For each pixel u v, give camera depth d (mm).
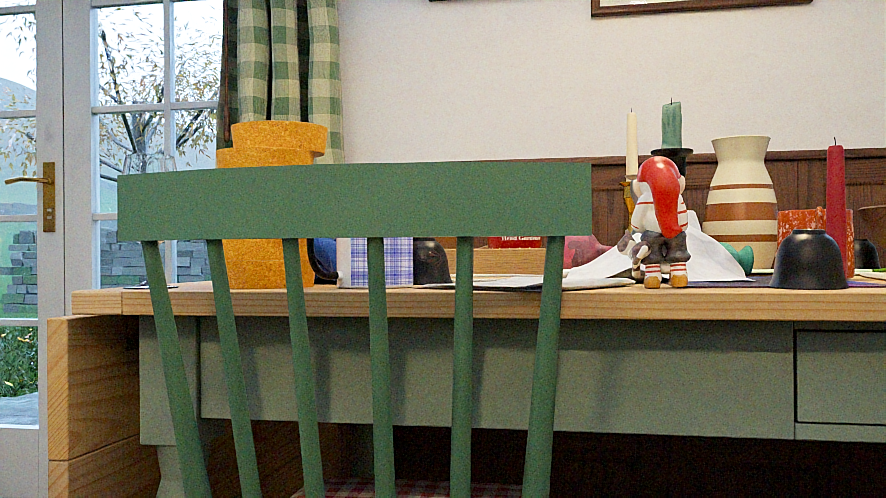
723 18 2007
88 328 891
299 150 881
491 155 2126
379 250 669
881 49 1934
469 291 674
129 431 964
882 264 1892
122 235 742
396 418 837
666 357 782
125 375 957
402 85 2175
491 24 2126
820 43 1961
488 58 2127
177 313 830
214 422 915
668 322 782
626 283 838
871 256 1406
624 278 854
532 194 665
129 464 964
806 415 754
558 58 2090
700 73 2018
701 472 1584
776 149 1982
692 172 1978
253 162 861
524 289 759
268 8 2199
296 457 1468
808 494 1544
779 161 1937
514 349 812
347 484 1049
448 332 826
